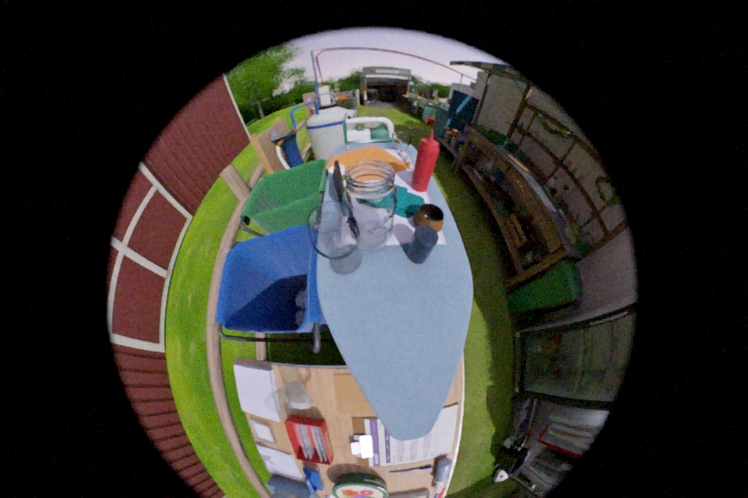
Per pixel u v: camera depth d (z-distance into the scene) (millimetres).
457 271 342
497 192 1250
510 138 706
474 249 1345
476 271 1285
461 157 1329
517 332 1046
